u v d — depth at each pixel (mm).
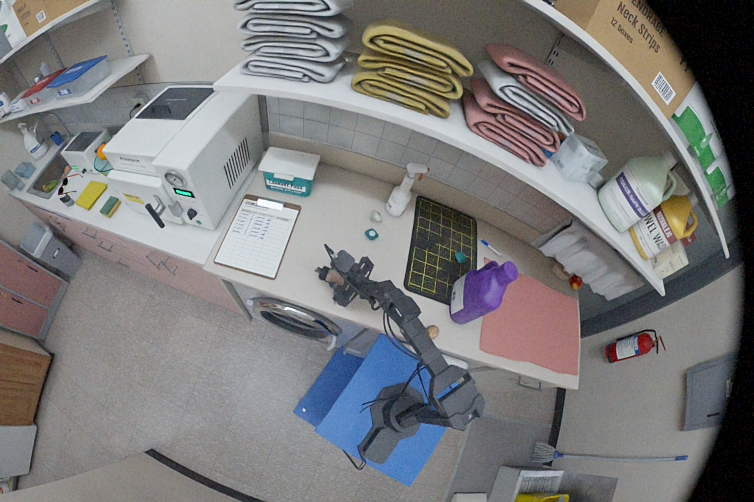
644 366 631
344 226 942
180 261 1056
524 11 244
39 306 1536
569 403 1260
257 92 497
